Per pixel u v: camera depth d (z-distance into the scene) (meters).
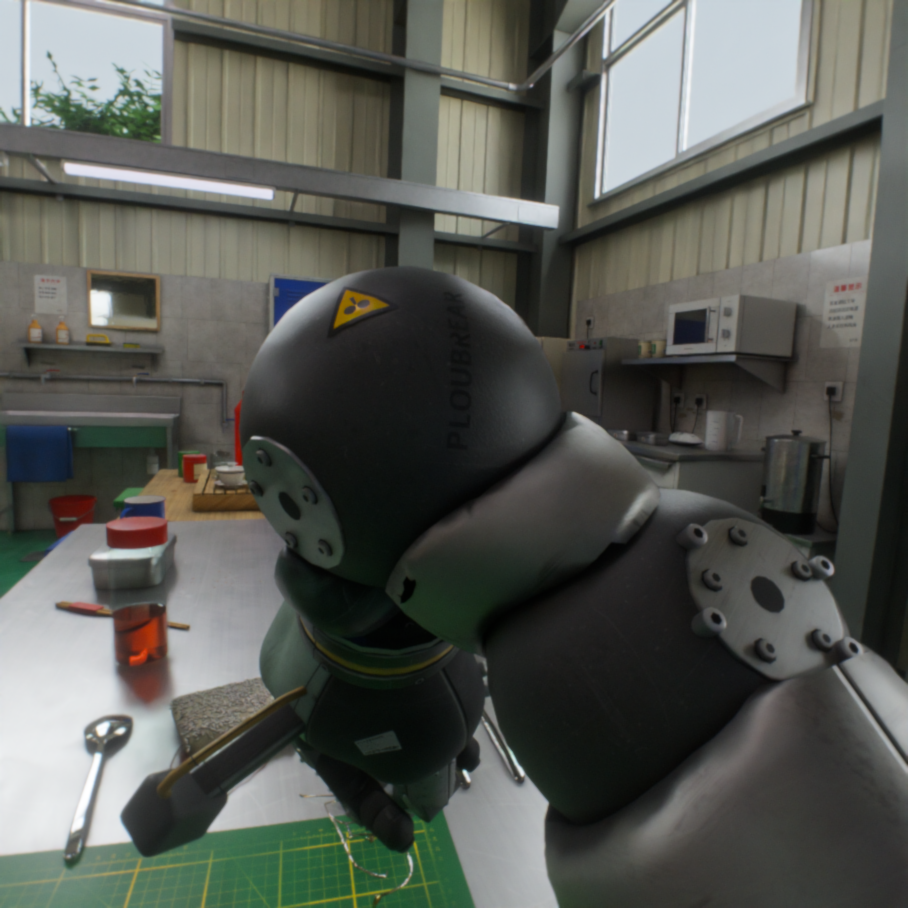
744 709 0.087
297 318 0.119
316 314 0.116
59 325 3.756
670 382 3.401
